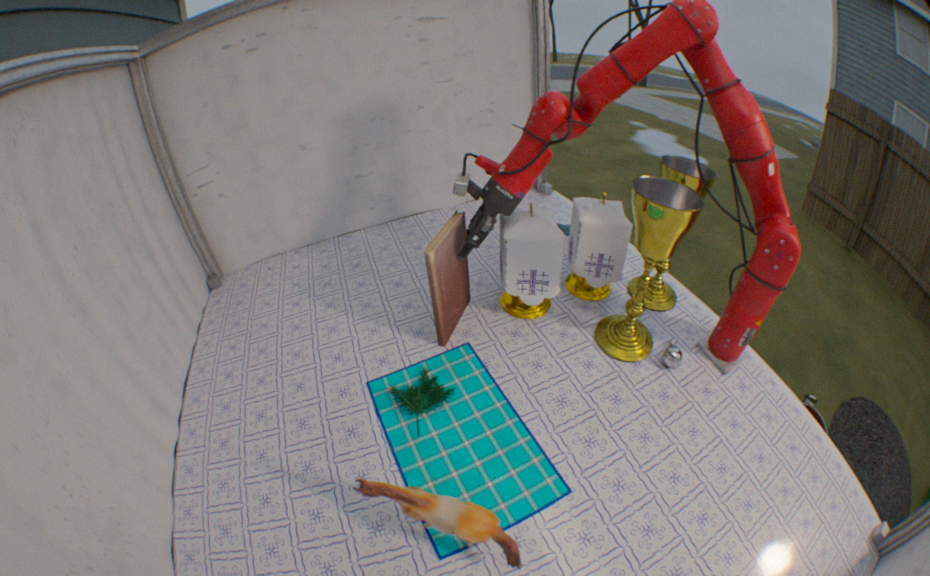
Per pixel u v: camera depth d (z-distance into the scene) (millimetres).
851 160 1732
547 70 985
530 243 644
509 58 964
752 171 405
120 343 466
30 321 224
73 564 130
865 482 595
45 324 260
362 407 629
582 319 755
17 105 143
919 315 1028
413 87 935
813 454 370
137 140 598
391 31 804
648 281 583
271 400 646
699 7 299
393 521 457
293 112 848
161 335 634
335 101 878
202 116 735
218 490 481
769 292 453
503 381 651
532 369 666
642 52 396
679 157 617
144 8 654
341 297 889
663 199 532
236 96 748
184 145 754
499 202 617
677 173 549
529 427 569
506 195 609
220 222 942
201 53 624
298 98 829
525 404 606
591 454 513
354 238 1122
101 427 338
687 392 568
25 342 206
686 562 329
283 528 439
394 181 1109
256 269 1043
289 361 728
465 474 512
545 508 453
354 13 732
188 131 736
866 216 1729
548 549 402
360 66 840
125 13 536
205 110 730
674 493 425
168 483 463
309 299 895
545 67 984
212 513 442
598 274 737
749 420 483
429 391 601
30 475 137
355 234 1142
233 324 840
